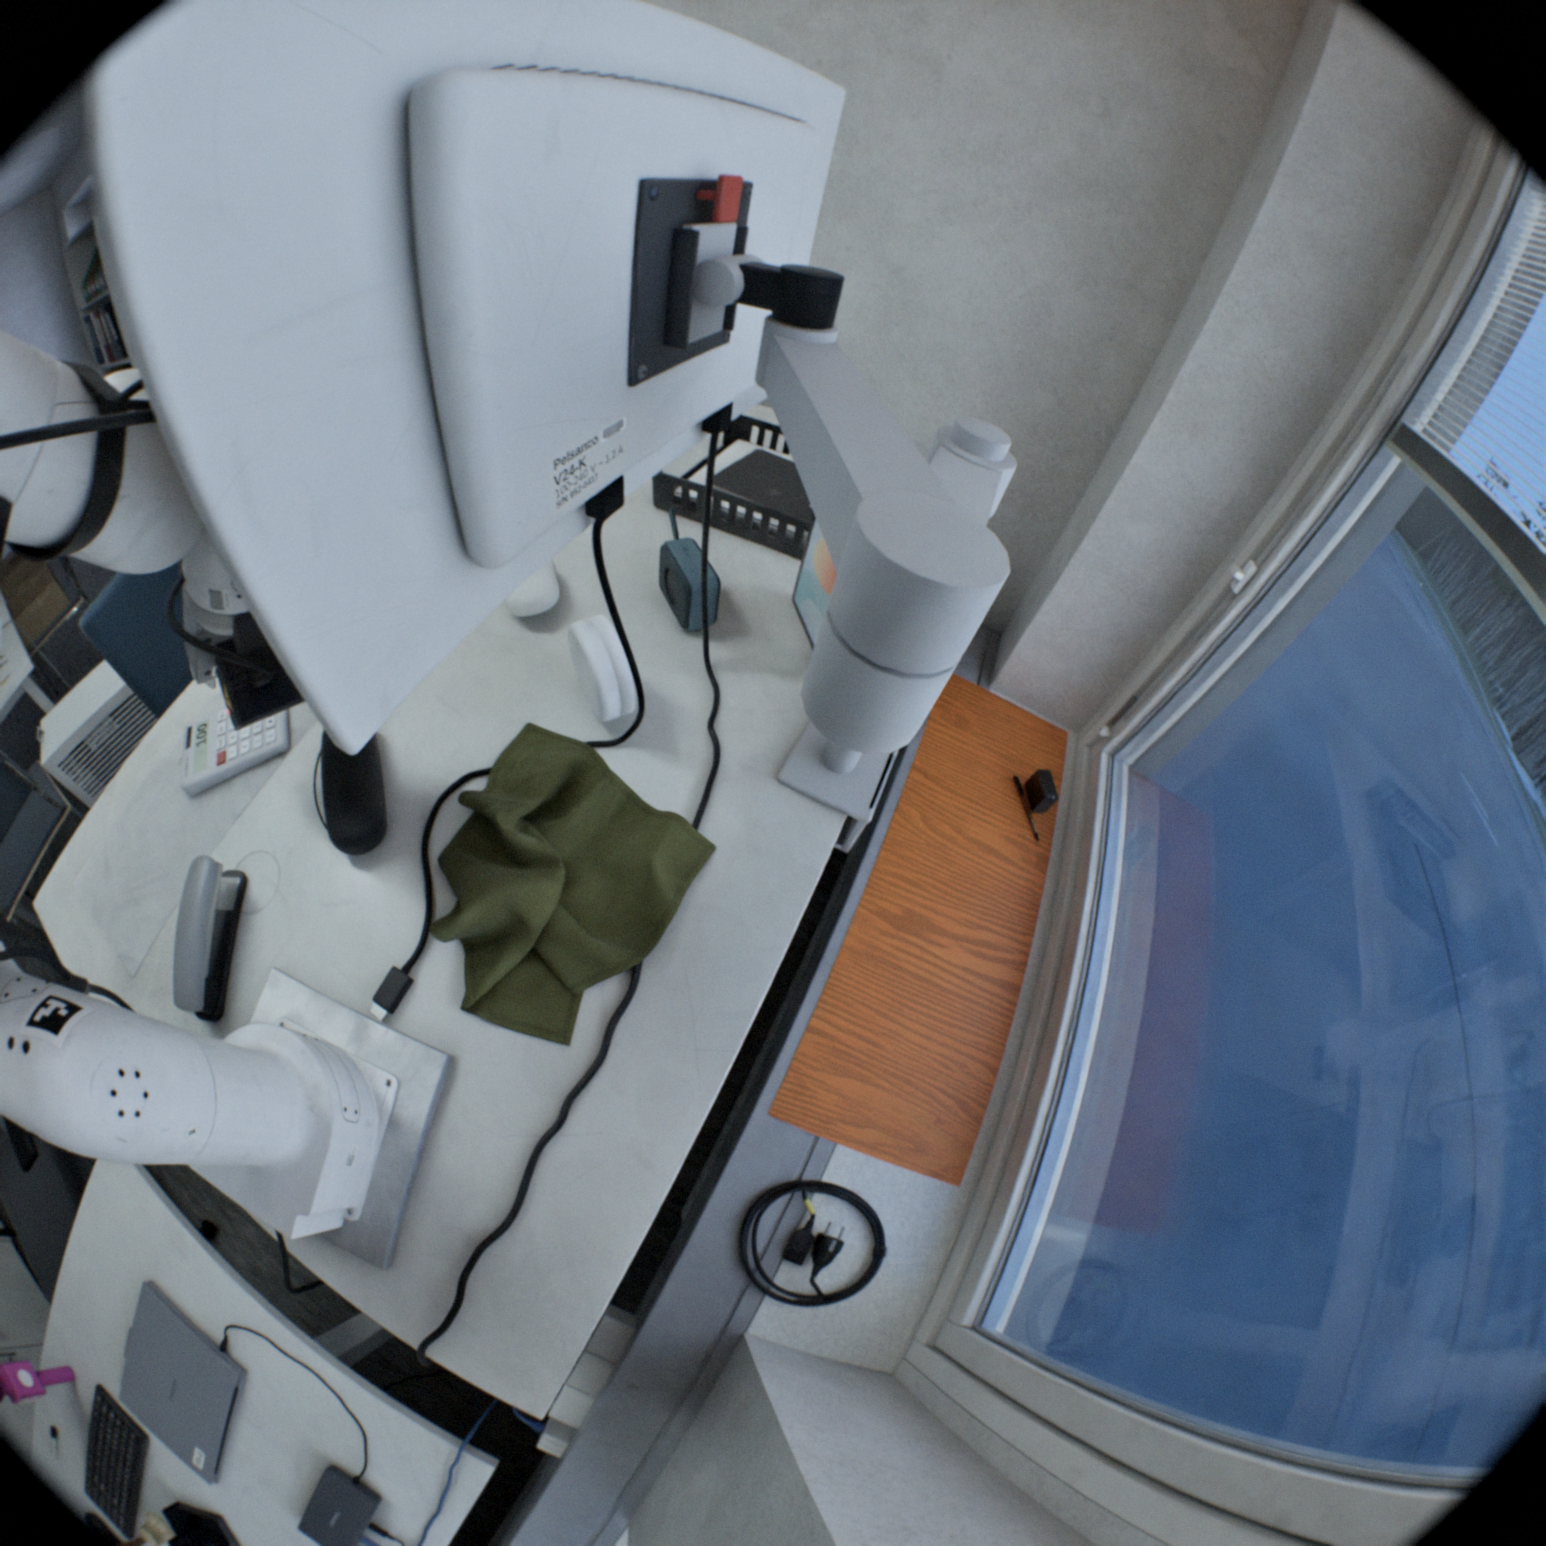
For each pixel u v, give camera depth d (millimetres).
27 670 811
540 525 264
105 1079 123
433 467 206
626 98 121
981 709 1120
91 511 117
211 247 64
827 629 184
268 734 487
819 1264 584
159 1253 388
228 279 76
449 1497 326
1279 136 206
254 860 437
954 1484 244
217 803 454
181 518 176
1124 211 486
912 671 172
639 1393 479
